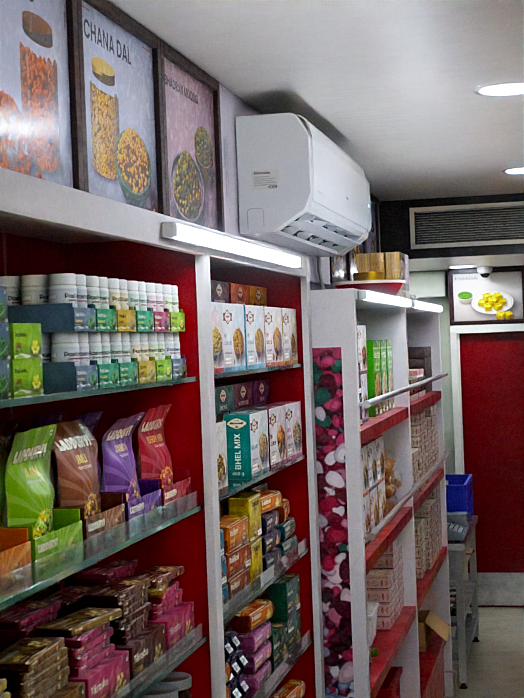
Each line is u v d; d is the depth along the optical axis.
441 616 6.404
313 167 4.182
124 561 2.634
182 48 3.542
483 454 9.217
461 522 7.434
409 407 5.019
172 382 2.487
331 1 3.109
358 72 3.949
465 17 3.315
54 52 2.700
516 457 9.170
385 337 5.017
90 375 2.099
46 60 2.655
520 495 9.168
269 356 3.356
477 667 7.595
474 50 3.704
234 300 3.373
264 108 4.497
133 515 2.285
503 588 9.199
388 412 4.673
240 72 3.884
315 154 4.225
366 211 5.324
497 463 9.198
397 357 5.008
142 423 2.493
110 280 2.254
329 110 4.584
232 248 2.768
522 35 3.540
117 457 2.319
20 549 1.806
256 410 3.279
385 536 4.271
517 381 9.162
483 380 9.210
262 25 3.318
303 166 4.136
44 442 2.007
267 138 4.158
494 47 3.675
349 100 4.407
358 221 5.118
